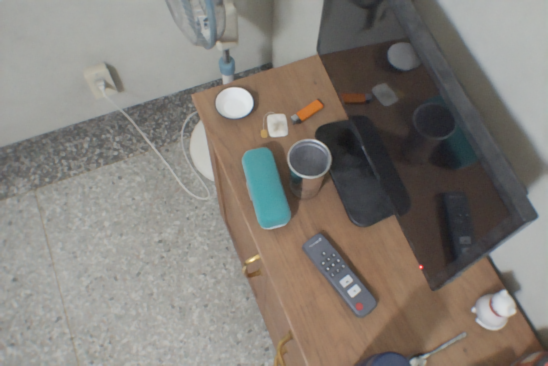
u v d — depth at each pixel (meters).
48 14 1.357
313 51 1.480
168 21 1.553
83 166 1.823
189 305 1.627
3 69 1.452
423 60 0.665
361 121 0.935
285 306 0.894
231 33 1.295
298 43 1.578
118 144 1.868
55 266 1.662
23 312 1.595
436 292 0.919
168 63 1.712
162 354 1.560
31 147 1.794
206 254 1.703
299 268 0.925
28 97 1.585
